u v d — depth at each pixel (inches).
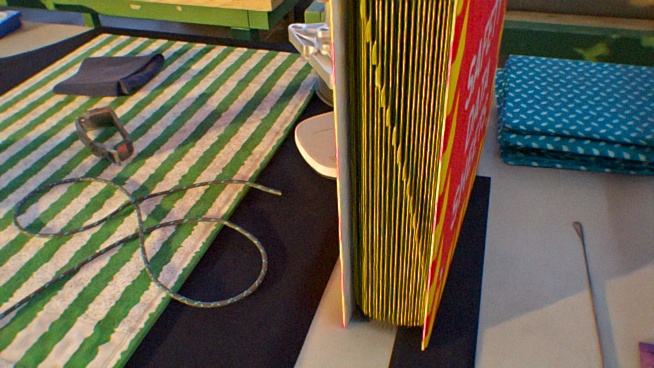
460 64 9.53
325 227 17.20
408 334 13.86
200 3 31.41
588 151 18.21
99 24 62.53
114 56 26.66
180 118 22.71
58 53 29.04
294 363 13.32
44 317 14.59
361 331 14.03
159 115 22.99
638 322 13.89
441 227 11.55
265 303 14.86
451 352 13.39
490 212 17.49
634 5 27.20
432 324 13.78
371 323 14.22
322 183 19.01
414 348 13.52
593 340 13.53
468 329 13.90
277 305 14.78
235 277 15.67
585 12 28.11
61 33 31.39
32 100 24.55
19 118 23.29
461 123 11.49
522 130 19.01
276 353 13.57
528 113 19.75
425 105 10.07
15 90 25.42
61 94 24.61
